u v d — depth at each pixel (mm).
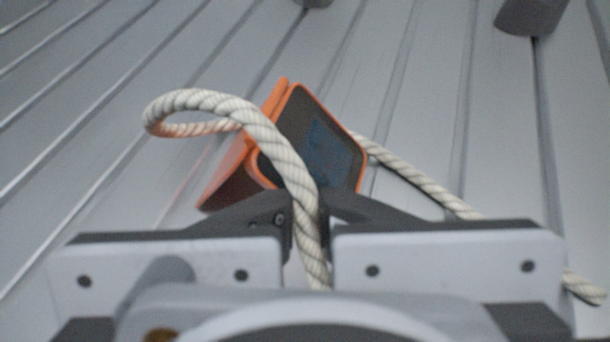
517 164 254
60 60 350
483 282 70
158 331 51
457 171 267
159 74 332
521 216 228
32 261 220
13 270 215
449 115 287
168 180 254
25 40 374
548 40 347
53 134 287
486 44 347
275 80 322
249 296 53
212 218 110
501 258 69
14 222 236
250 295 53
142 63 349
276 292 54
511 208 232
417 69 326
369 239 70
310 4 397
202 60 344
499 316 67
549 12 336
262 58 344
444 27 368
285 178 134
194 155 268
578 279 192
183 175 257
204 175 256
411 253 68
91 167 264
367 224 76
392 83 333
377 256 68
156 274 61
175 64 341
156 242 71
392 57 338
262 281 69
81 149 275
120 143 278
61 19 400
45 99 314
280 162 134
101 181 257
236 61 342
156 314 50
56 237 232
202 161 269
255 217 112
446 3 398
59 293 69
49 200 246
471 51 357
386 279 70
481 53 338
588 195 236
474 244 68
